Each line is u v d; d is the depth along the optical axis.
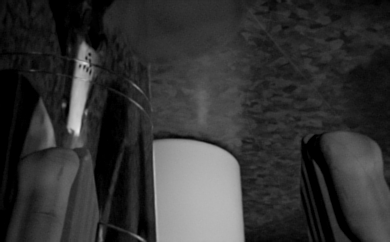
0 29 0.280
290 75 0.377
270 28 0.344
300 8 0.331
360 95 0.392
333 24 0.340
